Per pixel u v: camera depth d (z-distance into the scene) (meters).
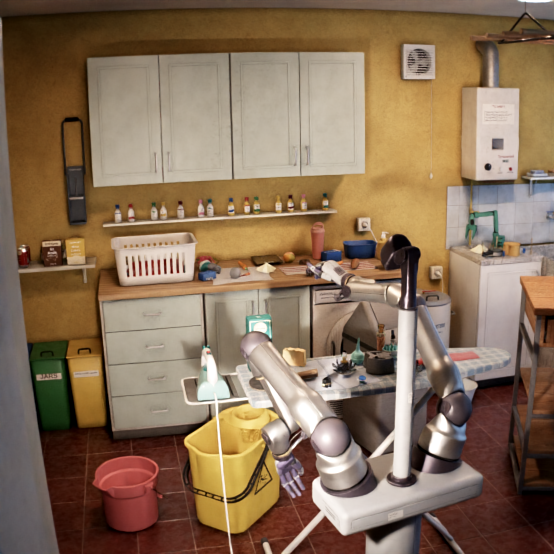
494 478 3.564
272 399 2.244
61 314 4.400
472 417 4.284
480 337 4.559
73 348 4.251
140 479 3.382
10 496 0.554
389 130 4.596
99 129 3.897
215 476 3.098
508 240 4.957
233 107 4.033
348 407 4.039
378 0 3.945
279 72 4.044
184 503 3.431
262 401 2.504
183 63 3.916
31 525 0.635
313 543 3.089
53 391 4.143
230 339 4.043
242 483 3.108
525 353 4.668
